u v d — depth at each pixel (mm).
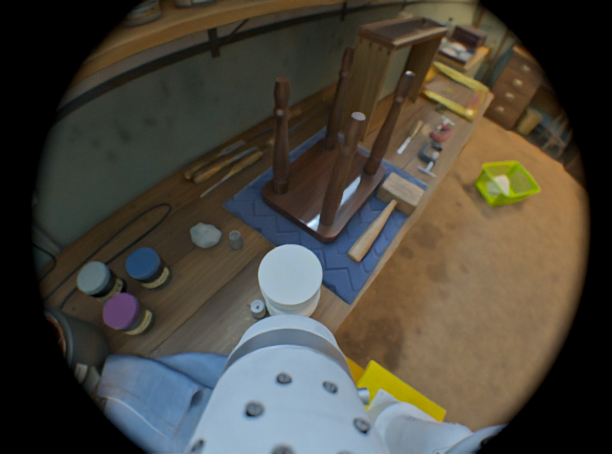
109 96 460
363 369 1237
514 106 2524
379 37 619
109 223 603
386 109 1013
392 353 1293
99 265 451
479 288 1557
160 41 307
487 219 1906
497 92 2562
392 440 379
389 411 443
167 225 620
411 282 1537
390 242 656
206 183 709
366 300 1445
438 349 1322
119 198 627
